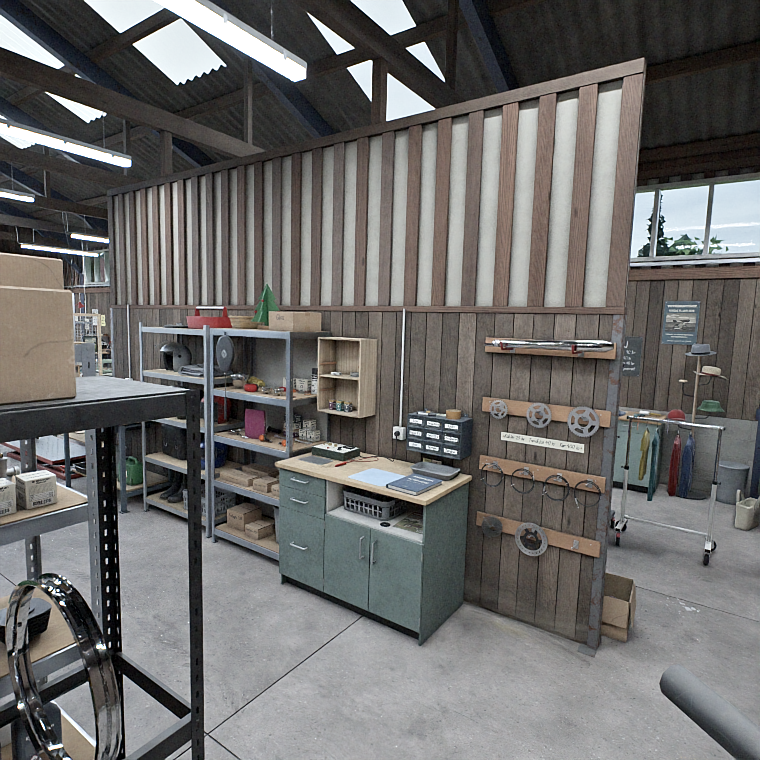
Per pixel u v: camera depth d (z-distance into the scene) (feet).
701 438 19.591
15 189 39.126
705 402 18.158
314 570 11.075
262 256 14.180
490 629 10.297
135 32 19.942
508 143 9.933
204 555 13.159
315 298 13.126
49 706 4.808
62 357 3.014
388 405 12.045
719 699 1.364
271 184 13.854
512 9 15.256
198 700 3.859
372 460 11.811
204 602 10.983
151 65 22.207
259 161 13.920
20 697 3.957
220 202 15.122
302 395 12.644
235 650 9.421
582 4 15.105
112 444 4.394
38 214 42.204
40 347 2.913
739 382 18.767
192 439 3.613
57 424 2.878
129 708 7.956
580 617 9.829
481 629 10.289
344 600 10.635
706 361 19.308
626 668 9.227
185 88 23.124
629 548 14.304
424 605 9.675
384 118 11.698
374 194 11.947
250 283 14.643
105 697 3.252
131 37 20.122
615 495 18.848
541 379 9.903
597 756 7.308
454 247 10.874
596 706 8.277
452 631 10.194
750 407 18.636
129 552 13.208
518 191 9.993
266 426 14.502
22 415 2.731
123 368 18.802
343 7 10.196
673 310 19.779
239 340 14.936
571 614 9.919
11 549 13.190
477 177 10.353
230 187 14.817
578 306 9.417
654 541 14.828
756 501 15.810
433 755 7.247
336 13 10.046
